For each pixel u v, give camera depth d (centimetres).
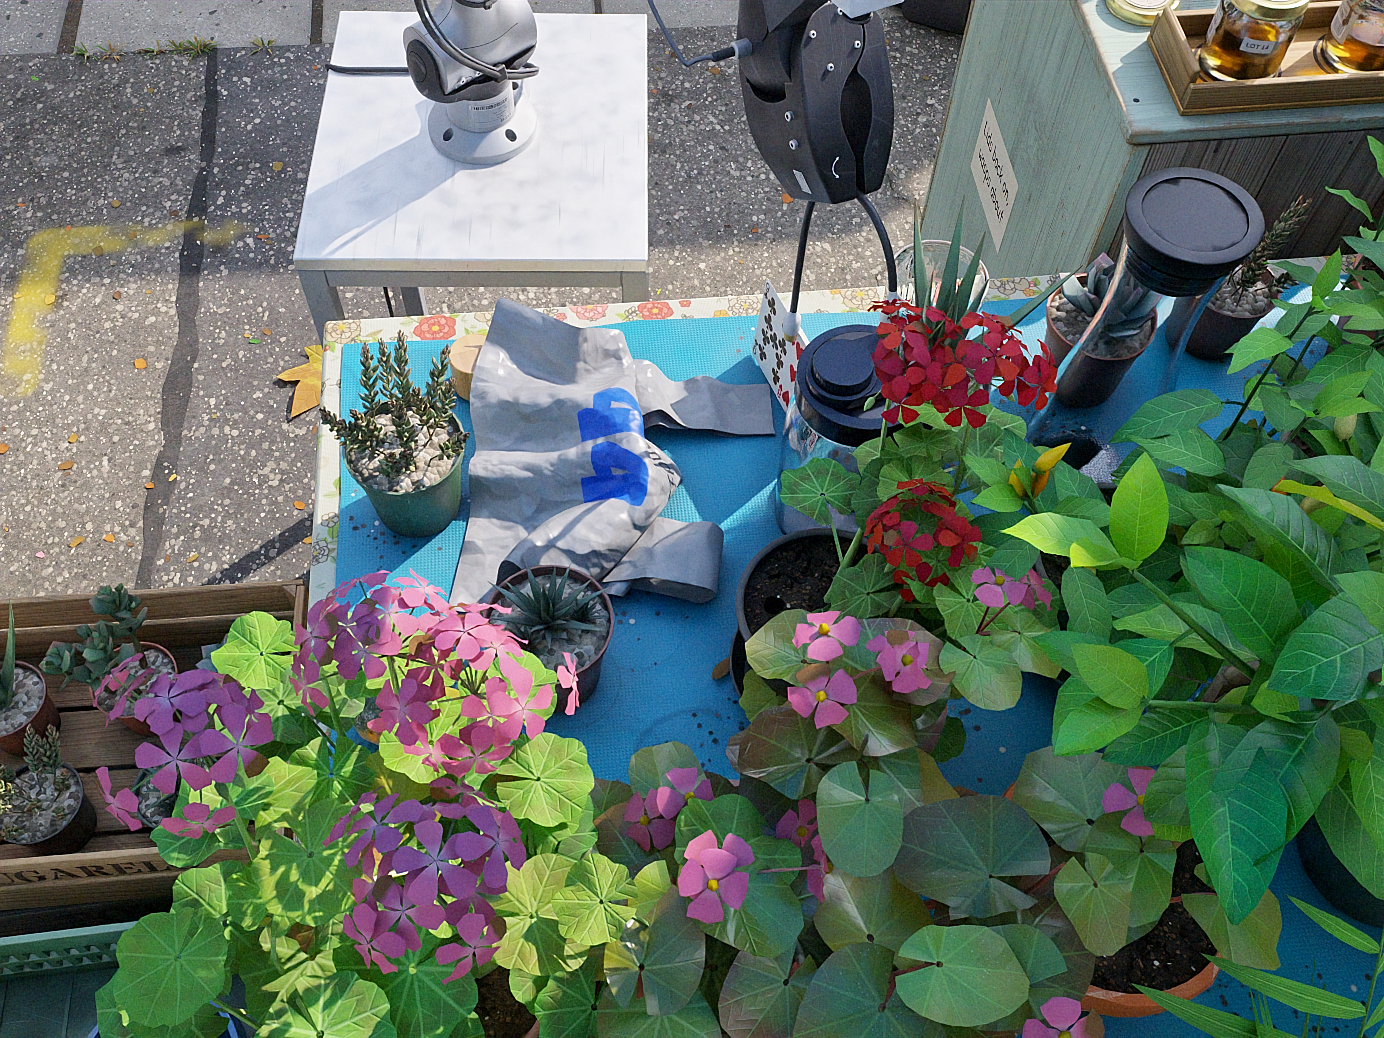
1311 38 122.1
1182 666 72.6
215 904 65.0
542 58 137.0
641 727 96.2
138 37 250.5
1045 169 139.2
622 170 128.4
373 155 128.7
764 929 55.9
